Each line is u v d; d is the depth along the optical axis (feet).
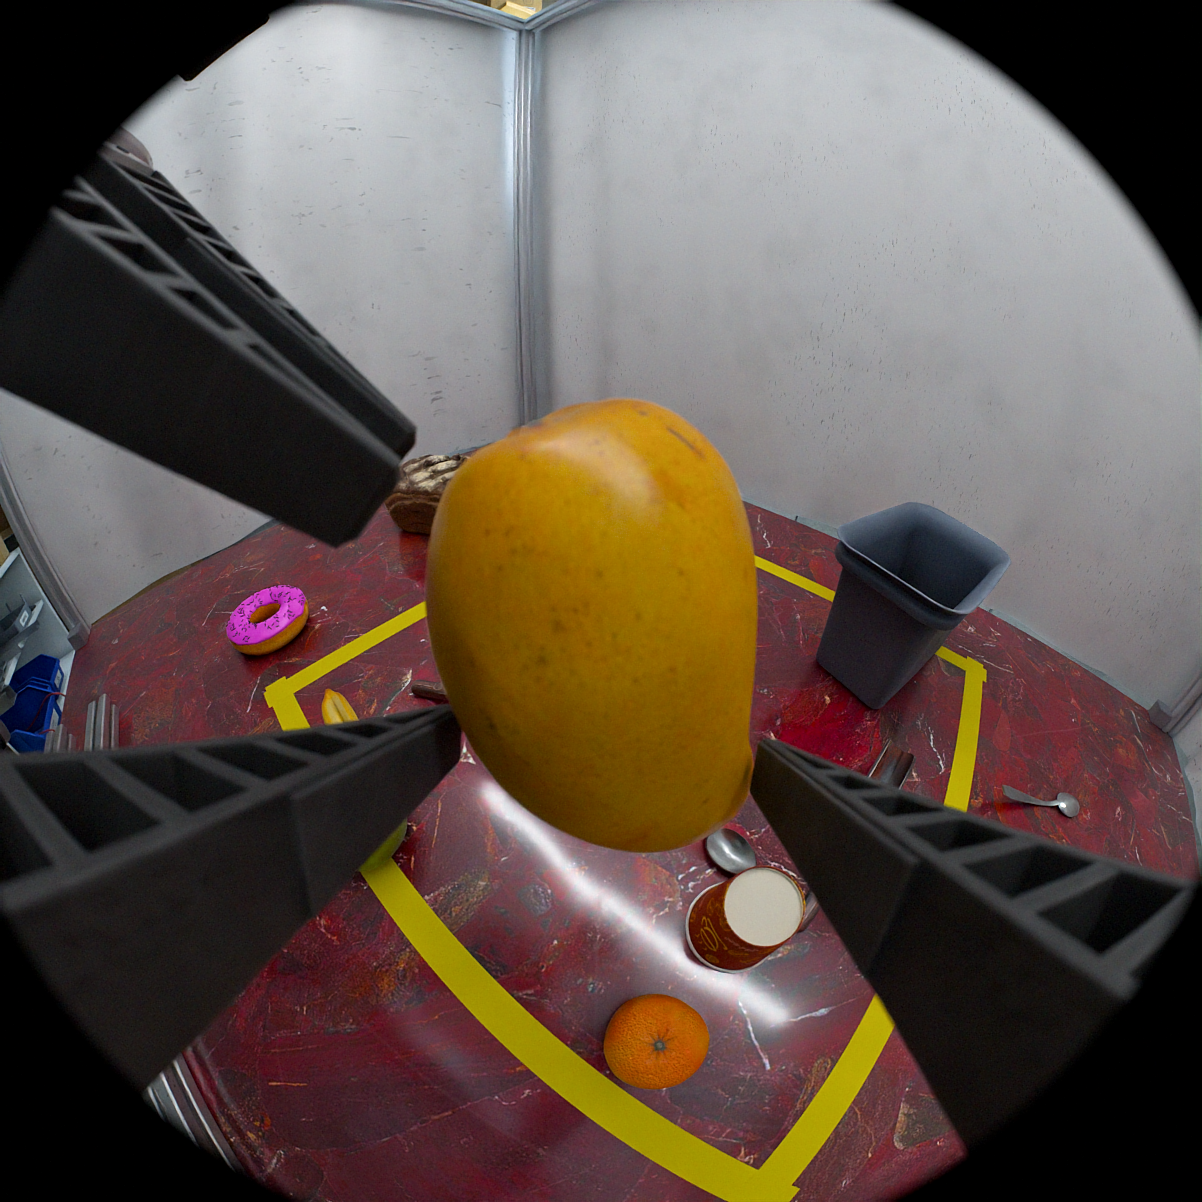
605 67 1.264
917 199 0.953
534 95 1.599
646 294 2.066
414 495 1.728
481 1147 0.334
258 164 1.002
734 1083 0.434
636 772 0.224
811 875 0.182
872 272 1.292
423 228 1.880
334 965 0.578
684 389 2.256
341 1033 0.468
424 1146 0.317
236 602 1.495
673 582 0.200
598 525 0.193
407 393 2.404
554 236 2.160
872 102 0.768
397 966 0.604
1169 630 0.802
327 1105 0.337
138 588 1.547
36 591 2.327
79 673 1.061
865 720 1.095
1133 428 0.727
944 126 0.644
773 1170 0.271
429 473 1.711
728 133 1.241
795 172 1.192
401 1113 0.364
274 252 1.376
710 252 1.703
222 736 0.979
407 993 0.563
